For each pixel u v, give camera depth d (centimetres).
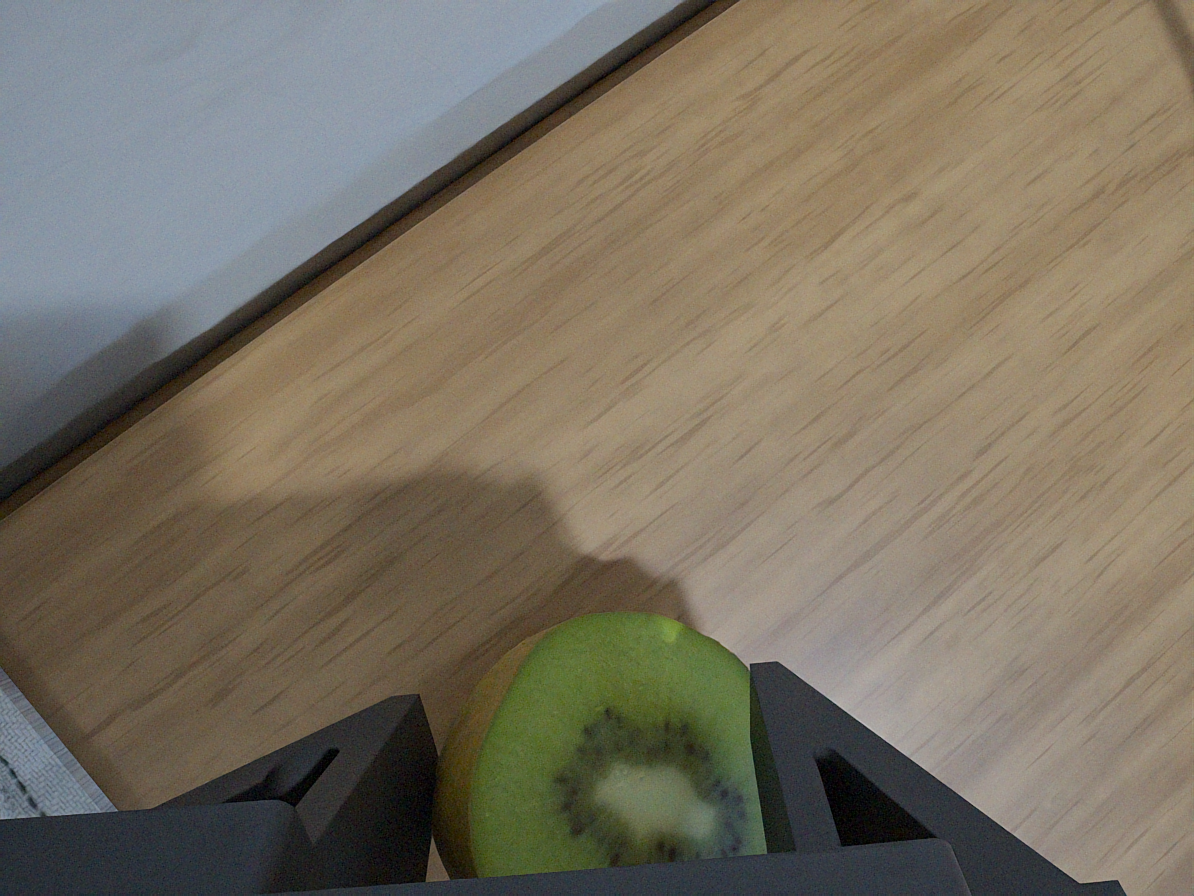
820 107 16.1
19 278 11.0
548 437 15.1
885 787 9.8
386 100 13.6
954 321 16.3
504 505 14.9
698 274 15.6
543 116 19.2
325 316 14.6
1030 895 8.5
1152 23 17.3
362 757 9.8
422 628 14.6
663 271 15.5
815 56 16.1
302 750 10.2
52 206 10.1
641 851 11.3
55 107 8.7
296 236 15.9
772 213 15.9
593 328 15.3
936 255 16.3
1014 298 16.5
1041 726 16.2
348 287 14.7
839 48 16.2
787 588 15.6
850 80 16.2
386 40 12.0
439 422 14.8
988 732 16.1
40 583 13.8
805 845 9.2
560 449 15.1
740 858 6.5
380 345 14.7
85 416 16.5
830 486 15.8
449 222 15.0
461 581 14.8
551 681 11.3
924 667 15.9
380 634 14.5
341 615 14.5
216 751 14.1
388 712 11.3
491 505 14.9
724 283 15.7
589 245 15.4
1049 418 16.5
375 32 11.6
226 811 7.4
